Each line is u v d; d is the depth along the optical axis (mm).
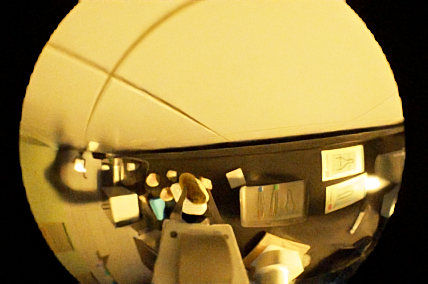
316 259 132
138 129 158
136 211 487
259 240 257
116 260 633
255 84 70
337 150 199
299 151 262
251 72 58
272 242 228
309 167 240
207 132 198
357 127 131
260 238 258
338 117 103
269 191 280
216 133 207
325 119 119
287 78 58
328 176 204
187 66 53
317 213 197
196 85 72
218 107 107
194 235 57
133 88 63
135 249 1029
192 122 146
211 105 102
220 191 344
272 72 55
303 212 216
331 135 236
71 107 52
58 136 114
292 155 270
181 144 317
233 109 111
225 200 332
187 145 339
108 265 465
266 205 276
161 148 393
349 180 159
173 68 53
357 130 156
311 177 232
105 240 677
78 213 504
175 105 98
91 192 777
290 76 55
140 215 517
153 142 272
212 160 373
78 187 622
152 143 286
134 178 561
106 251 591
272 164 292
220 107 107
